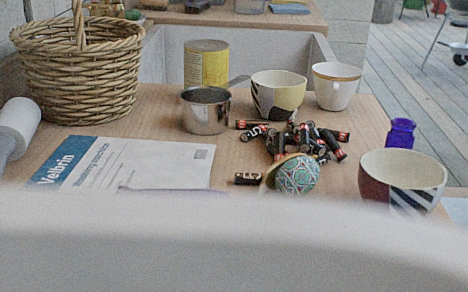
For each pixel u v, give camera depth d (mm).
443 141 2912
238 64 1469
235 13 1539
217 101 755
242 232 104
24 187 117
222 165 627
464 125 3151
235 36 1433
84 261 105
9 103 658
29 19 855
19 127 605
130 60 713
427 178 534
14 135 599
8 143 587
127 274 106
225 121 714
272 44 1439
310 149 619
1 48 778
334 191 580
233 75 1485
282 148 625
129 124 732
